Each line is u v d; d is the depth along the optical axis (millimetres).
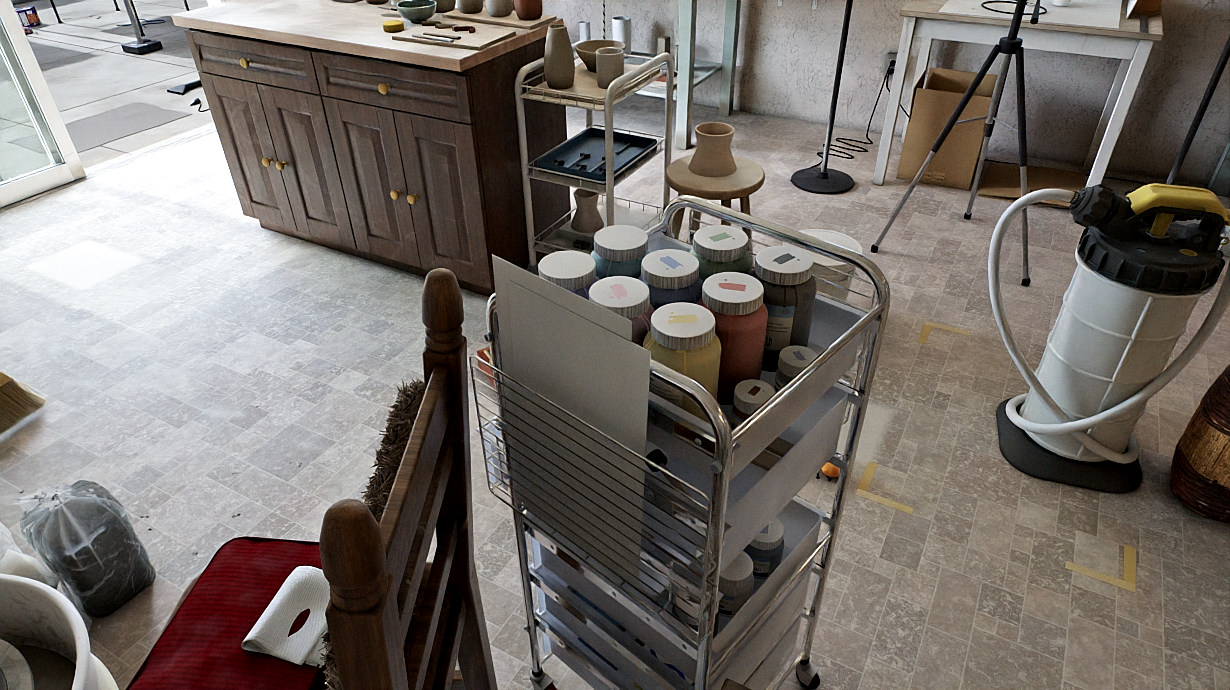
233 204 3413
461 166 2409
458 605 1211
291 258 3003
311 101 2590
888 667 1568
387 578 678
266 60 2600
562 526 1093
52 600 1099
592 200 2728
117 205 3421
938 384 2313
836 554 1803
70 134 4161
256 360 2459
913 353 2441
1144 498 1931
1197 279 1654
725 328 932
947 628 1639
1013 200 3330
